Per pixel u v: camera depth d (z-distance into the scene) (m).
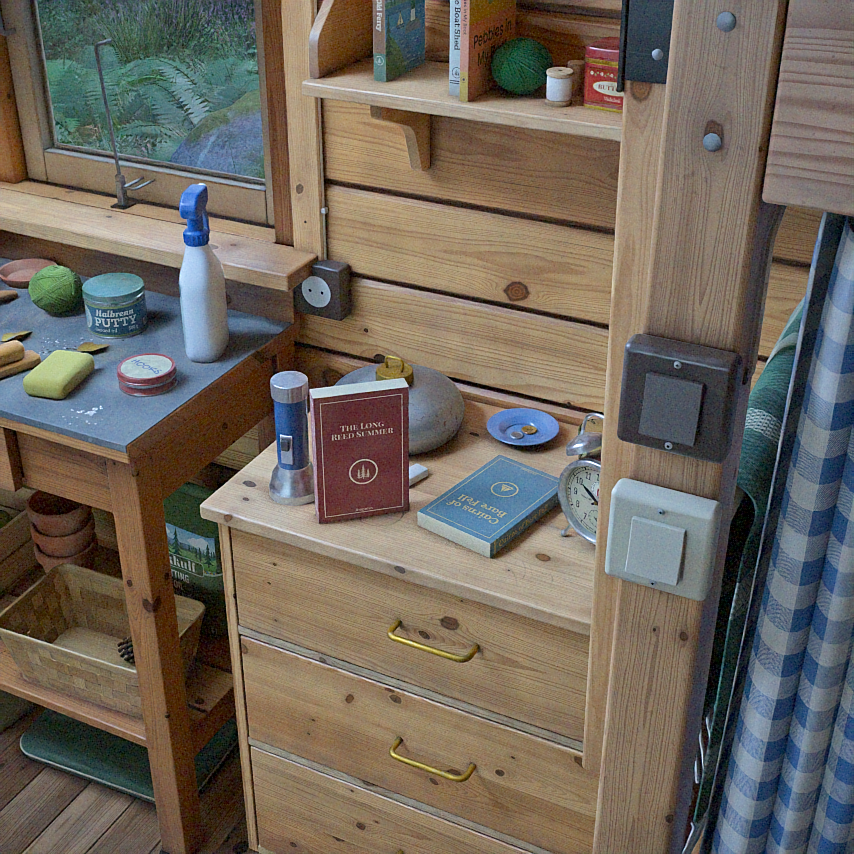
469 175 1.753
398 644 1.648
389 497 1.640
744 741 1.034
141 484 1.711
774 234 0.855
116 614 2.155
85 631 2.186
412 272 1.868
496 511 1.620
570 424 1.857
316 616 1.694
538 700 1.580
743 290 0.846
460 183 1.765
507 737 1.635
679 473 0.930
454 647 1.604
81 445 1.685
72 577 2.168
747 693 1.021
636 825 1.112
